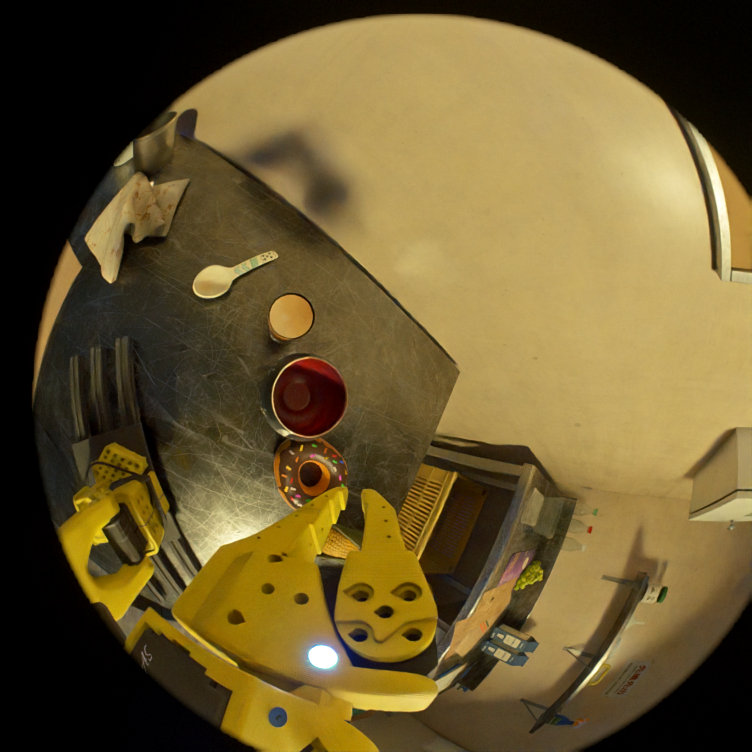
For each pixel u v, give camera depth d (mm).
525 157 117
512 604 795
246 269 204
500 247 224
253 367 232
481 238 224
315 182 202
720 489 179
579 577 725
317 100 82
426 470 1131
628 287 175
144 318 126
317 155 161
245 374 226
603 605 553
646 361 239
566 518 924
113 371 99
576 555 802
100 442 74
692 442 286
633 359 252
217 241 174
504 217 187
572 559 804
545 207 156
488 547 1126
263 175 188
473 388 571
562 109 53
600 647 394
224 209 166
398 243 274
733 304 72
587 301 226
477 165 144
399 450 382
